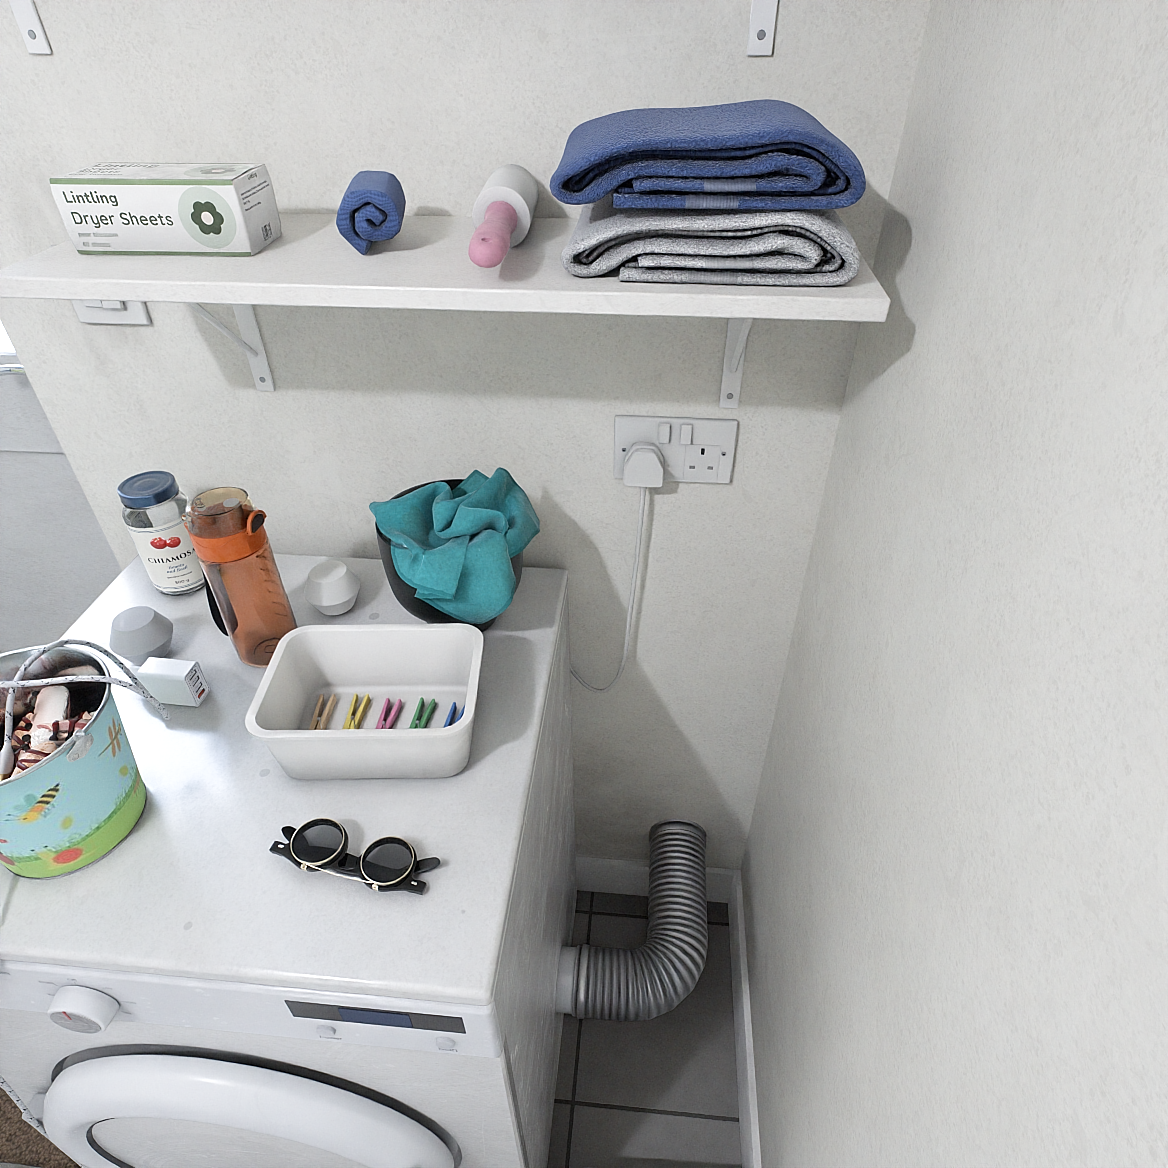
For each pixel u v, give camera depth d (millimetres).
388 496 1016
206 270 646
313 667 826
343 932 636
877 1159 627
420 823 717
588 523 1014
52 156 789
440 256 675
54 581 1483
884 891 645
